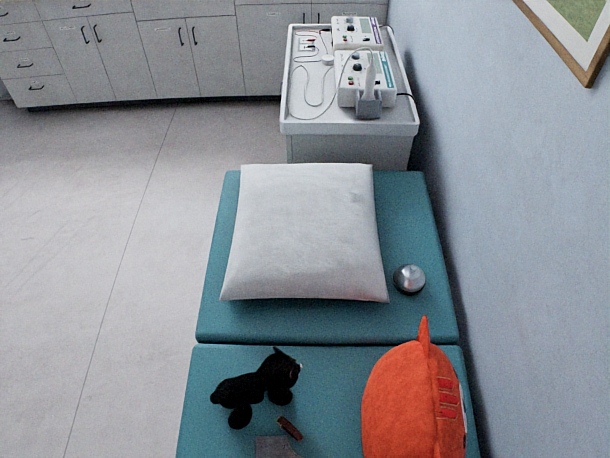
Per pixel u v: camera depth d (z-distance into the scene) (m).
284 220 1.132
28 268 2.002
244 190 1.239
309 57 1.670
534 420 0.711
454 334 1.030
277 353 0.894
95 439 1.487
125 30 2.348
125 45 2.426
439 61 1.332
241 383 0.864
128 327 1.795
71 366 1.676
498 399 0.873
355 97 1.378
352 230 1.110
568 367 0.619
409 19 1.728
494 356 0.911
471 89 1.060
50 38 2.369
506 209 0.872
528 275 0.770
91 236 2.127
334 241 1.084
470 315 1.076
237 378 0.880
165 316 1.830
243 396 0.852
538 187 0.733
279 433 0.890
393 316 1.067
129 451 1.462
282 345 1.052
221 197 1.350
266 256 1.067
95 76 2.593
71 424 1.521
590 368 0.562
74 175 2.432
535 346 0.730
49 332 1.776
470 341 1.067
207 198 2.277
